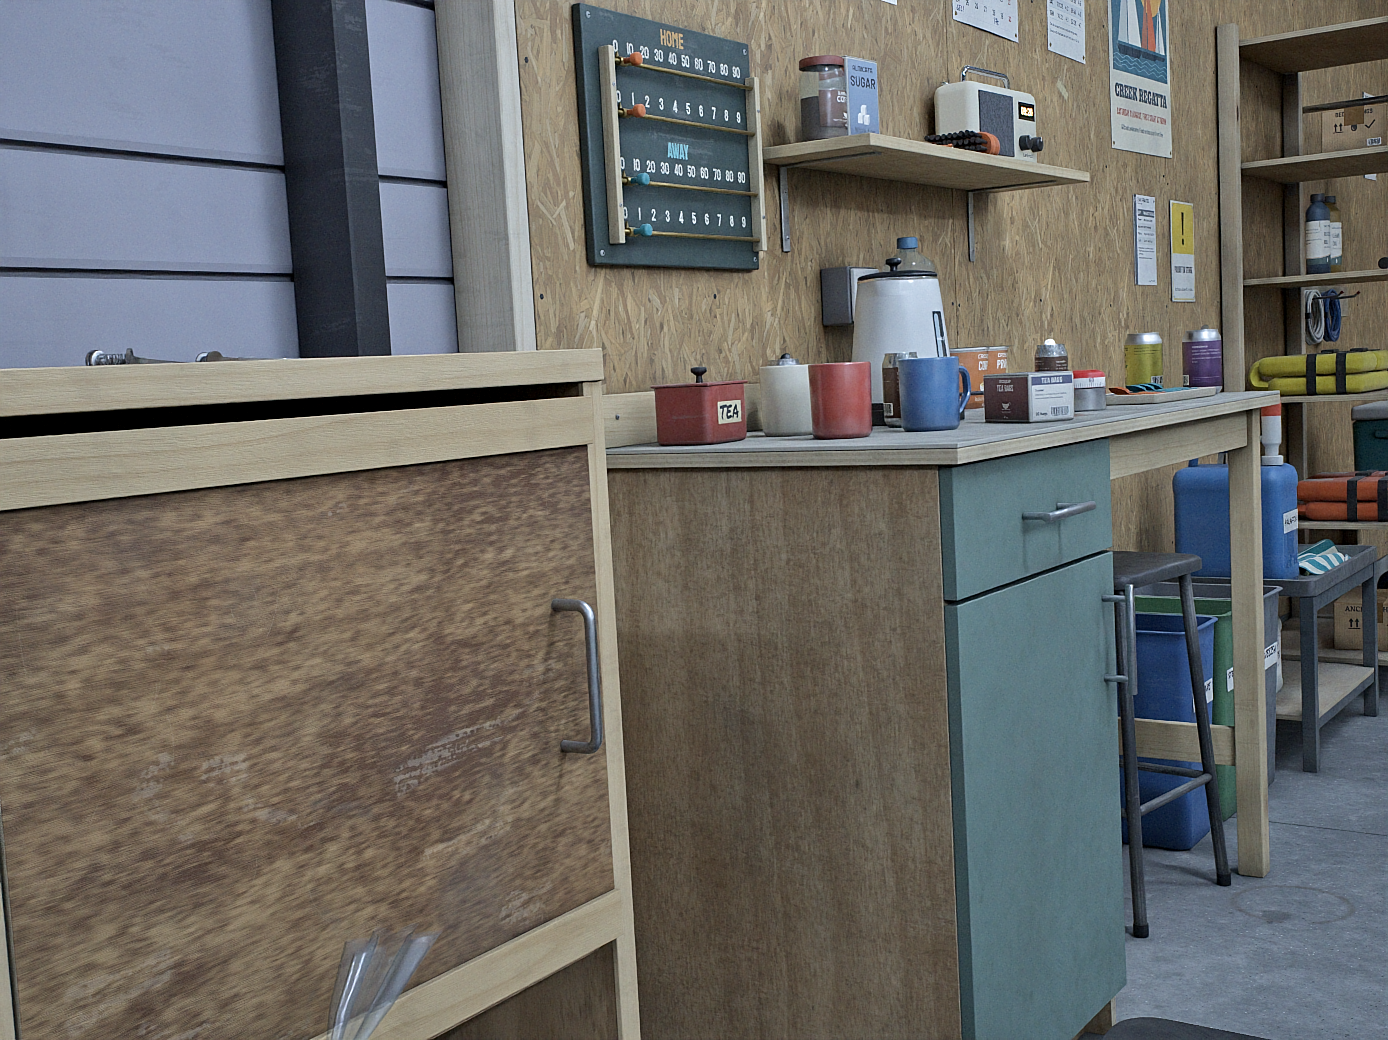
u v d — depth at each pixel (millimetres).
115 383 979
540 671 1312
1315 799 3377
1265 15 4641
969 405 2671
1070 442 2042
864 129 2458
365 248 1759
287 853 1095
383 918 1169
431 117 1983
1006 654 1918
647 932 2117
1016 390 2144
